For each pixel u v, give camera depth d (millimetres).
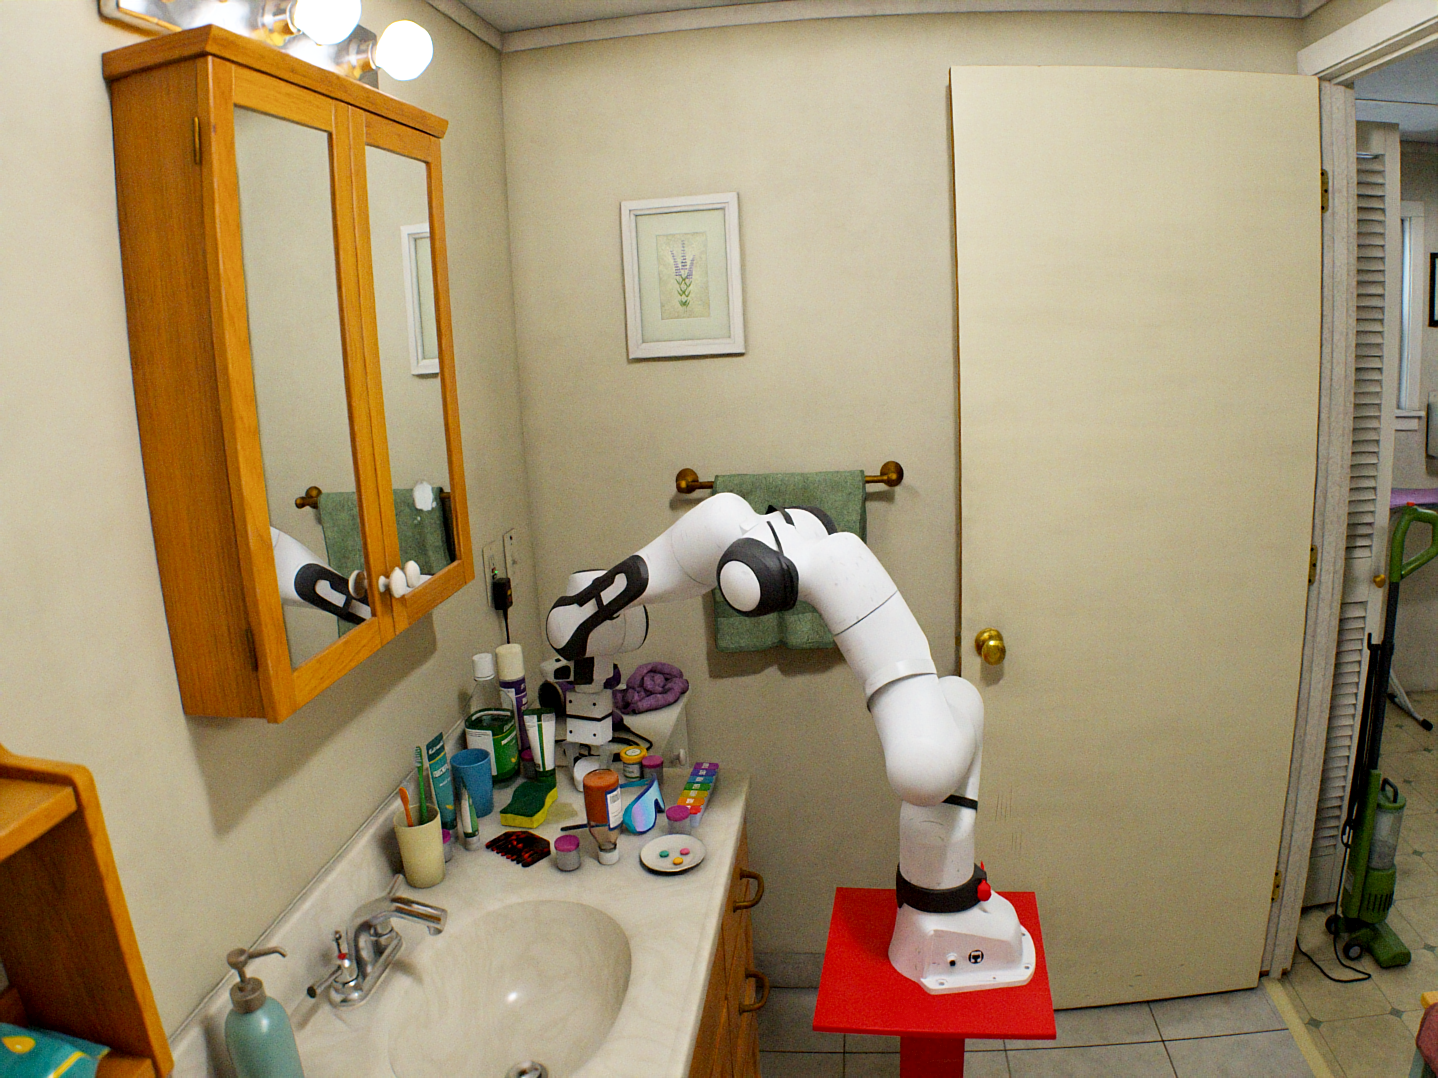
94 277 834
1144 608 1973
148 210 858
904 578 2127
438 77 1660
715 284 2031
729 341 2042
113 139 848
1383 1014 1991
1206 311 1843
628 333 2054
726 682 2218
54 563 785
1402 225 3416
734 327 2030
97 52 812
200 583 934
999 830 2089
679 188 2003
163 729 934
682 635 2205
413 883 1365
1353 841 2218
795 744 2232
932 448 2063
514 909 1341
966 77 1776
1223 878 2095
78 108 794
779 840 2288
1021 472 1928
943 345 2016
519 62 1978
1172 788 2053
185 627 947
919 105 1920
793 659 2190
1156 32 1835
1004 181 1814
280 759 1158
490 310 1945
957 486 2074
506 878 1394
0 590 717
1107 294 1848
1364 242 2075
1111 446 1908
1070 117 1781
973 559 1968
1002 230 1833
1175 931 2127
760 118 1957
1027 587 1975
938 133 1928
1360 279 2093
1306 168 1771
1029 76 1769
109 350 861
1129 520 1937
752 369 2067
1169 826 2072
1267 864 2084
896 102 1923
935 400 2042
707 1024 1221
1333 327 1866
